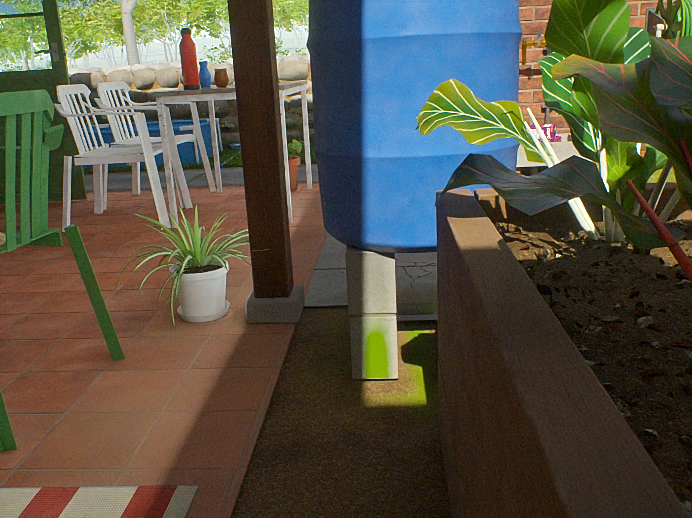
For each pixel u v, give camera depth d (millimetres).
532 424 491
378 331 1779
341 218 1727
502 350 618
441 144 1569
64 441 1583
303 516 1293
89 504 1335
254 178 2150
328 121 1674
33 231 1787
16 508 1333
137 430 1617
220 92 3515
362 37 1528
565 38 898
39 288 2777
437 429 1577
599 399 518
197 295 2269
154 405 1737
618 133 592
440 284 1357
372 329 1778
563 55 934
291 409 1706
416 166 1581
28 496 1371
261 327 2229
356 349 1798
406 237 1642
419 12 1487
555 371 568
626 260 1036
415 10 1486
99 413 1714
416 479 1391
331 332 2188
